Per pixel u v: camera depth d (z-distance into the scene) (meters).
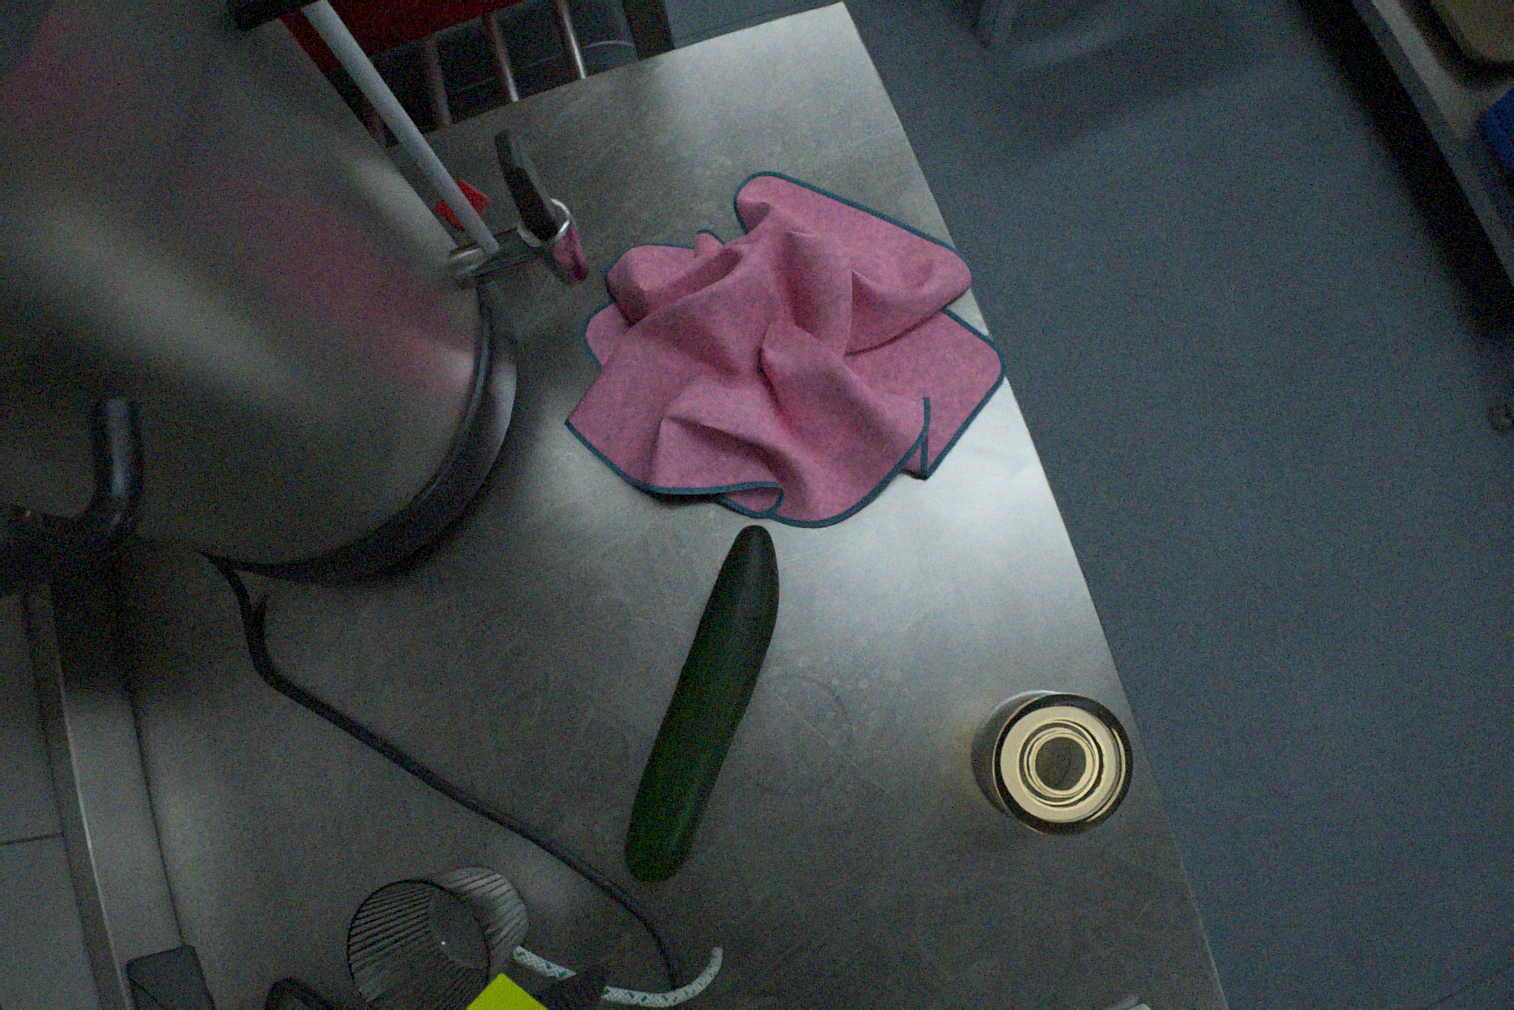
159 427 0.281
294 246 0.294
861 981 0.464
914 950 0.466
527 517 0.529
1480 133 1.235
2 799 0.420
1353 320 1.412
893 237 0.547
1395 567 1.326
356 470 0.397
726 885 0.480
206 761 0.513
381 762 0.506
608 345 0.545
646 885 0.482
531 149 0.579
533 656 0.512
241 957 0.487
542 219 0.411
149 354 0.255
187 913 0.494
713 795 0.490
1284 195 1.466
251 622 0.520
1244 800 1.276
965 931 0.466
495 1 0.760
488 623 0.518
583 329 0.549
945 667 0.495
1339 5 1.541
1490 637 1.290
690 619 0.510
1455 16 1.255
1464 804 1.242
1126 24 1.555
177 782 0.511
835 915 0.472
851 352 0.529
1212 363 1.415
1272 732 1.293
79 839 0.448
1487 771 1.248
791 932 0.472
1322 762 1.277
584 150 0.576
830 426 0.510
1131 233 1.469
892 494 0.516
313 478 0.375
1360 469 1.362
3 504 0.486
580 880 0.485
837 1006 0.462
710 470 0.513
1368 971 1.205
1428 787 1.253
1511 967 1.181
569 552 0.523
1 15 0.154
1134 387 1.416
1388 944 1.210
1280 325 1.419
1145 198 1.481
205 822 0.505
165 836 0.505
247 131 0.257
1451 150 1.254
